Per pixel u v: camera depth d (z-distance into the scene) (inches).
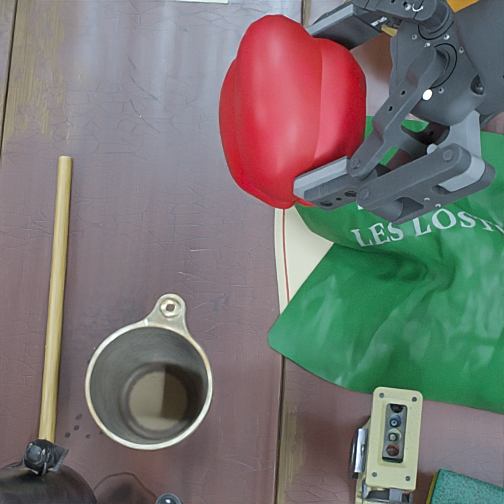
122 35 35.59
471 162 22.01
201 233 34.21
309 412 33.03
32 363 33.41
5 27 35.68
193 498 32.54
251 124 24.87
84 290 33.86
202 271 33.96
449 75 22.72
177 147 34.80
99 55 35.46
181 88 35.21
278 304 33.72
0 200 34.48
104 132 34.92
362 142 25.32
